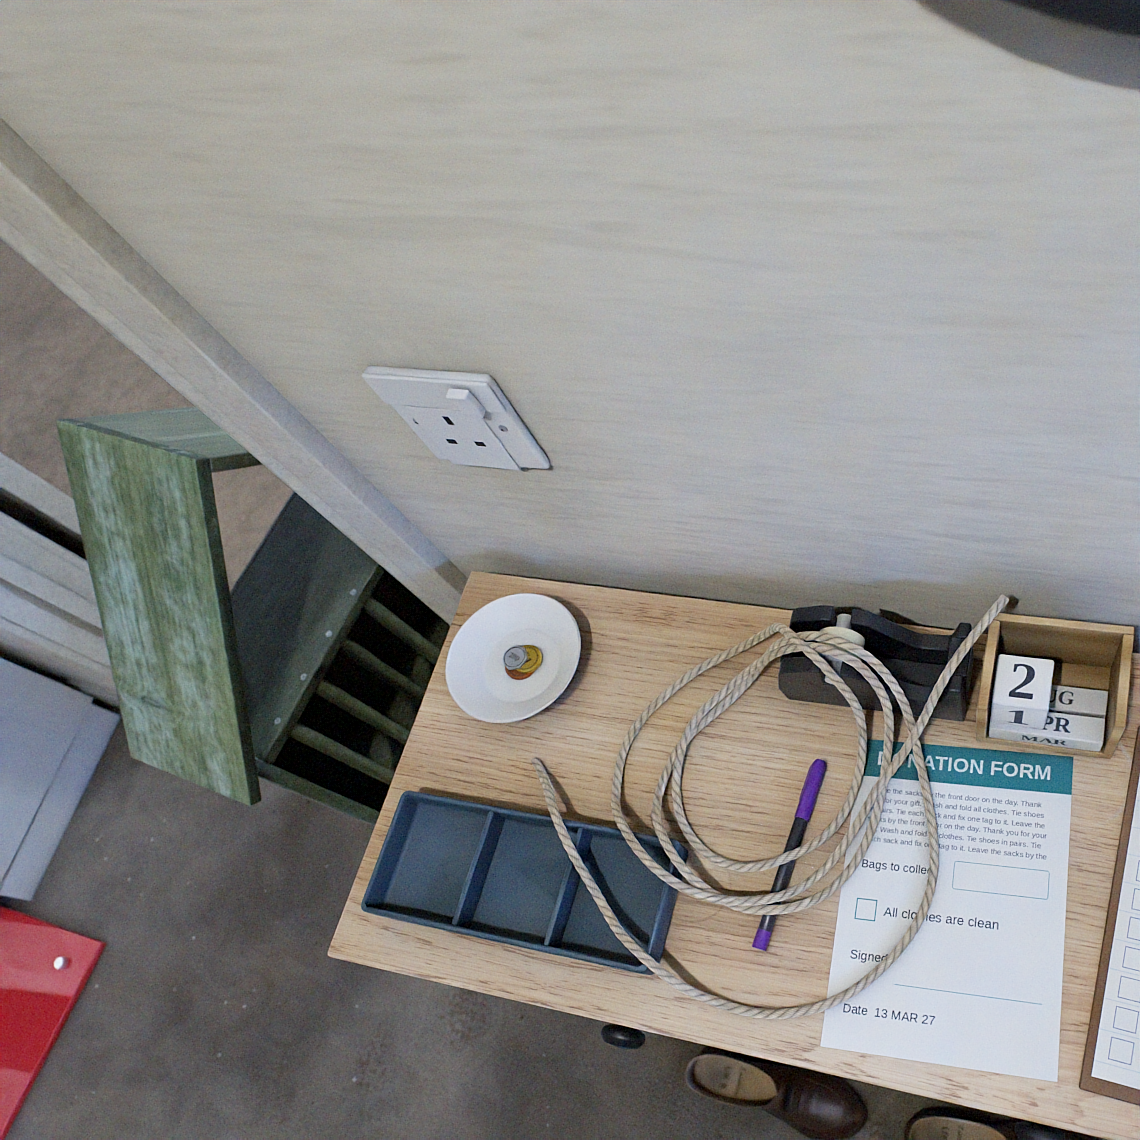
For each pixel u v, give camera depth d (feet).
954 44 1.019
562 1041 4.629
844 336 1.476
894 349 1.480
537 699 2.282
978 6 0.977
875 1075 1.899
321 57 1.199
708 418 1.755
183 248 1.611
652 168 1.253
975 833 2.044
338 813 5.277
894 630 2.089
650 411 1.773
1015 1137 3.984
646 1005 2.019
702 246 1.363
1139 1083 1.811
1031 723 1.995
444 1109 4.596
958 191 1.189
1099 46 0.990
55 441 6.720
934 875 2.004
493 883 2.159
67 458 3.138
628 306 1.515
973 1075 1.871
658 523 2.182
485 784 2.268
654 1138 4.401
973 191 1.184
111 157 1.443
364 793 4.663
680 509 2.099
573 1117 4.491
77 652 4.785
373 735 4.776
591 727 2.281
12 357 7.126
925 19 1.001
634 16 1.063
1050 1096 1.837
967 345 1.438
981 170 1.154
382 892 2.173
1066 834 2.014
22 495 4.407
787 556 2.201
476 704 2.282
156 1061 4.911
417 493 2.298
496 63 1.155
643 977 2.041
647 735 2.250
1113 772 2.048
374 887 2.142
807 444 1.767
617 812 2.108
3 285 7.461
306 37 1.176
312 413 2.042
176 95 1.304
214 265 1.637
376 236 1.485
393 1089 4.669
